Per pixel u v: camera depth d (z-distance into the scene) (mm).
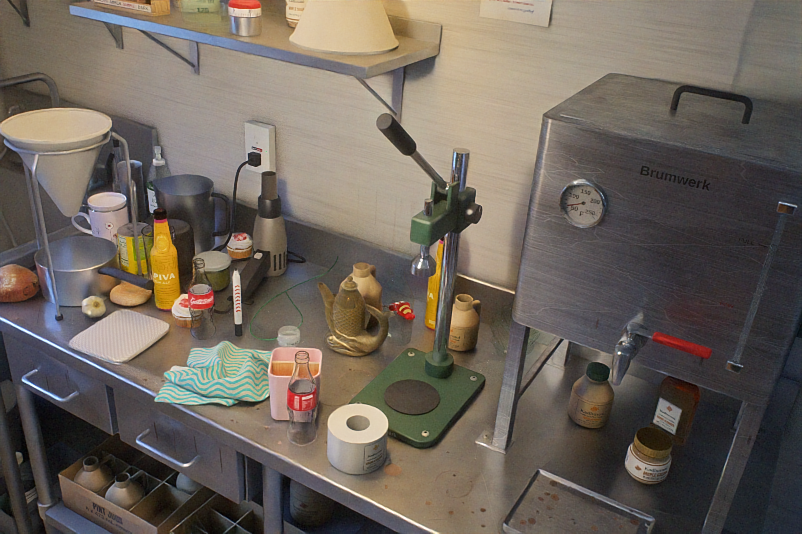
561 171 1058
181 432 1417
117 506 1802
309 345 1566
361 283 1594
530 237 1123
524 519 1172
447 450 1313
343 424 1253
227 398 1389
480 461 1294
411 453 1300
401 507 1191
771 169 918
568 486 1240
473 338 1575
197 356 1500
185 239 1731
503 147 1519
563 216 1069
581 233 1078
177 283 1632
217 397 1386
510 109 1480
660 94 1184
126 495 1841
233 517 1906
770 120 1092
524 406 1434
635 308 1080
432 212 1229
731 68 1253
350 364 1517
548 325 1165
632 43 1318
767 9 1195
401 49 1429
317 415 1373
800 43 1190
